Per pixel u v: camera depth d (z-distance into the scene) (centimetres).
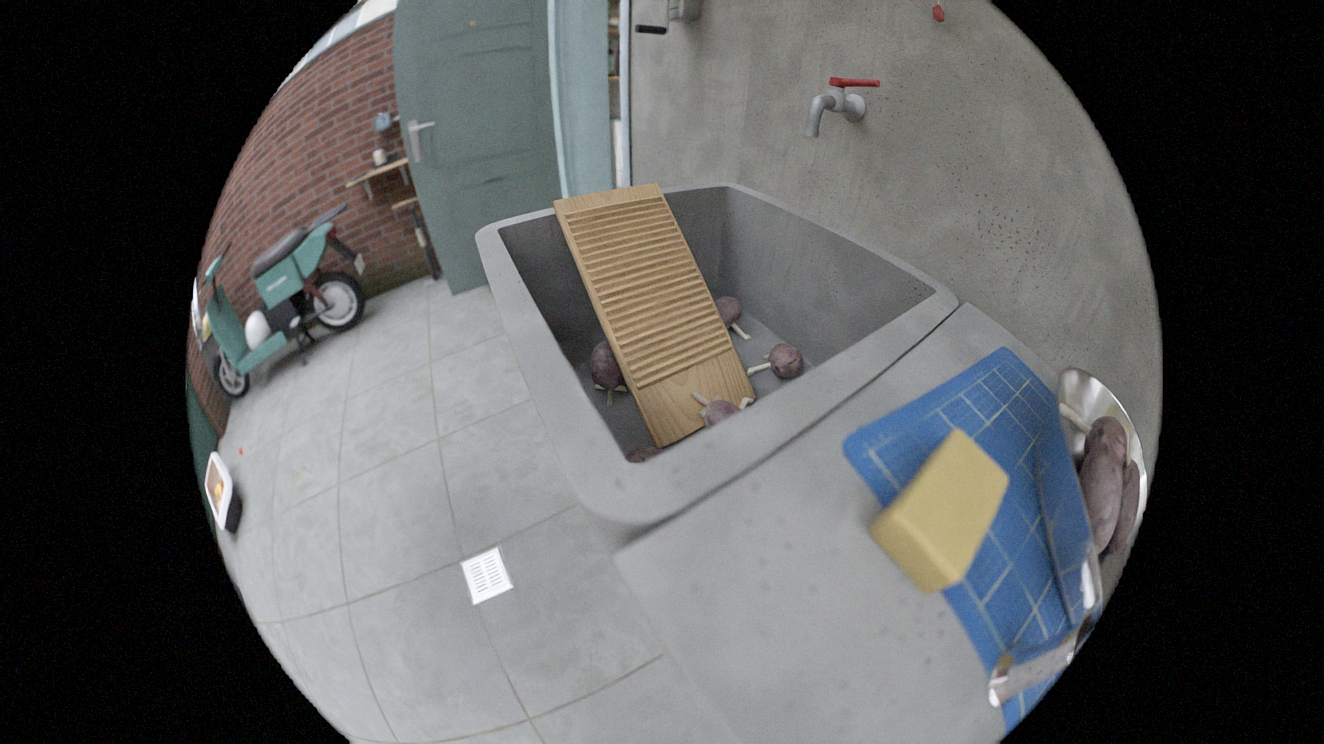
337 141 108.2
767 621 15.1
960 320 37.0
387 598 68.7
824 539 18.3
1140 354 14.5
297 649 38.2
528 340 30.3
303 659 36.7
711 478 21.2
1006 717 5.8
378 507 89.0
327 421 110.7
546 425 23.7
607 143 177.1
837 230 55.4
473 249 171.3
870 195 49.1
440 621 68.4
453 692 54.6
